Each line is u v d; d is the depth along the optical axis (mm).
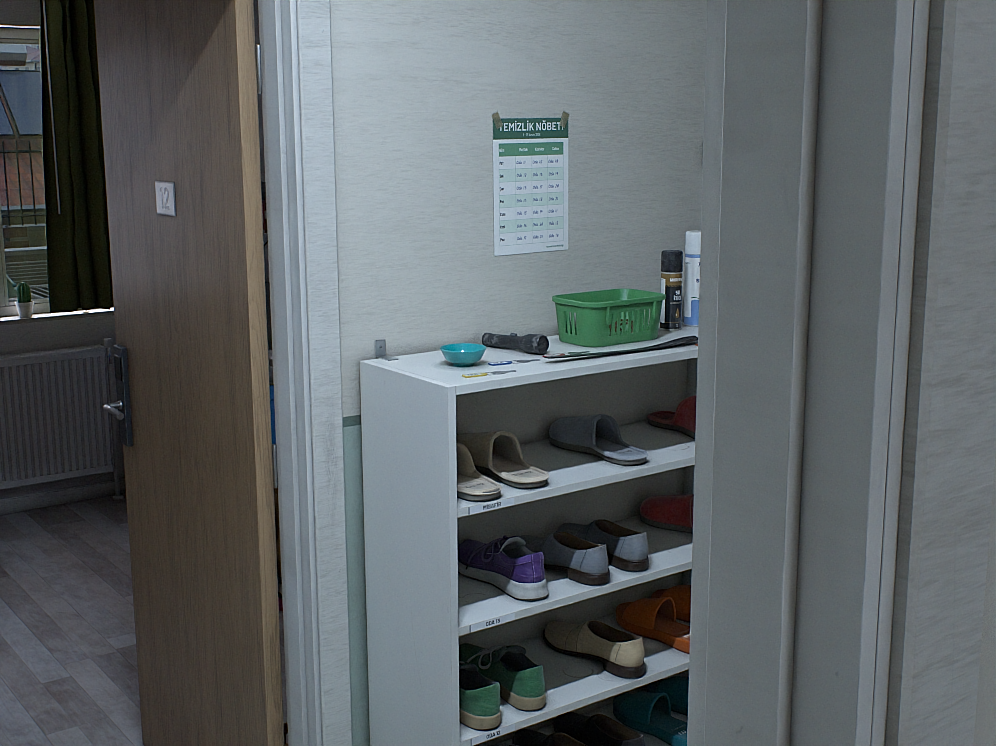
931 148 617
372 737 2721
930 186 620
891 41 598
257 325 2600
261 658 2748
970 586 688
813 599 680
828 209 640
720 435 706
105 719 3783
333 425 2562
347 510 2628
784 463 669
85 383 5802
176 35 2747
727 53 667
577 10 2778
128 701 3900
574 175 2846
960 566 679
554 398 2884
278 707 2775
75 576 4983
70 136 5557
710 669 735
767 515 684
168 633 3286
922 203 625
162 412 3121
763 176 657
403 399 2443
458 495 2433
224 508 2833
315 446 2545
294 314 2517
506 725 2529
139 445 3310
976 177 632
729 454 702
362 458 2607
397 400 2462
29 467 5705
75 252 5660
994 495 710
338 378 2552
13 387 5607
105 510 5834
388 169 2558
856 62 616
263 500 2672
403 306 2631
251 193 2546
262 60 2498
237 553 2797
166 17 2786
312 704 2668
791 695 700
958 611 685
